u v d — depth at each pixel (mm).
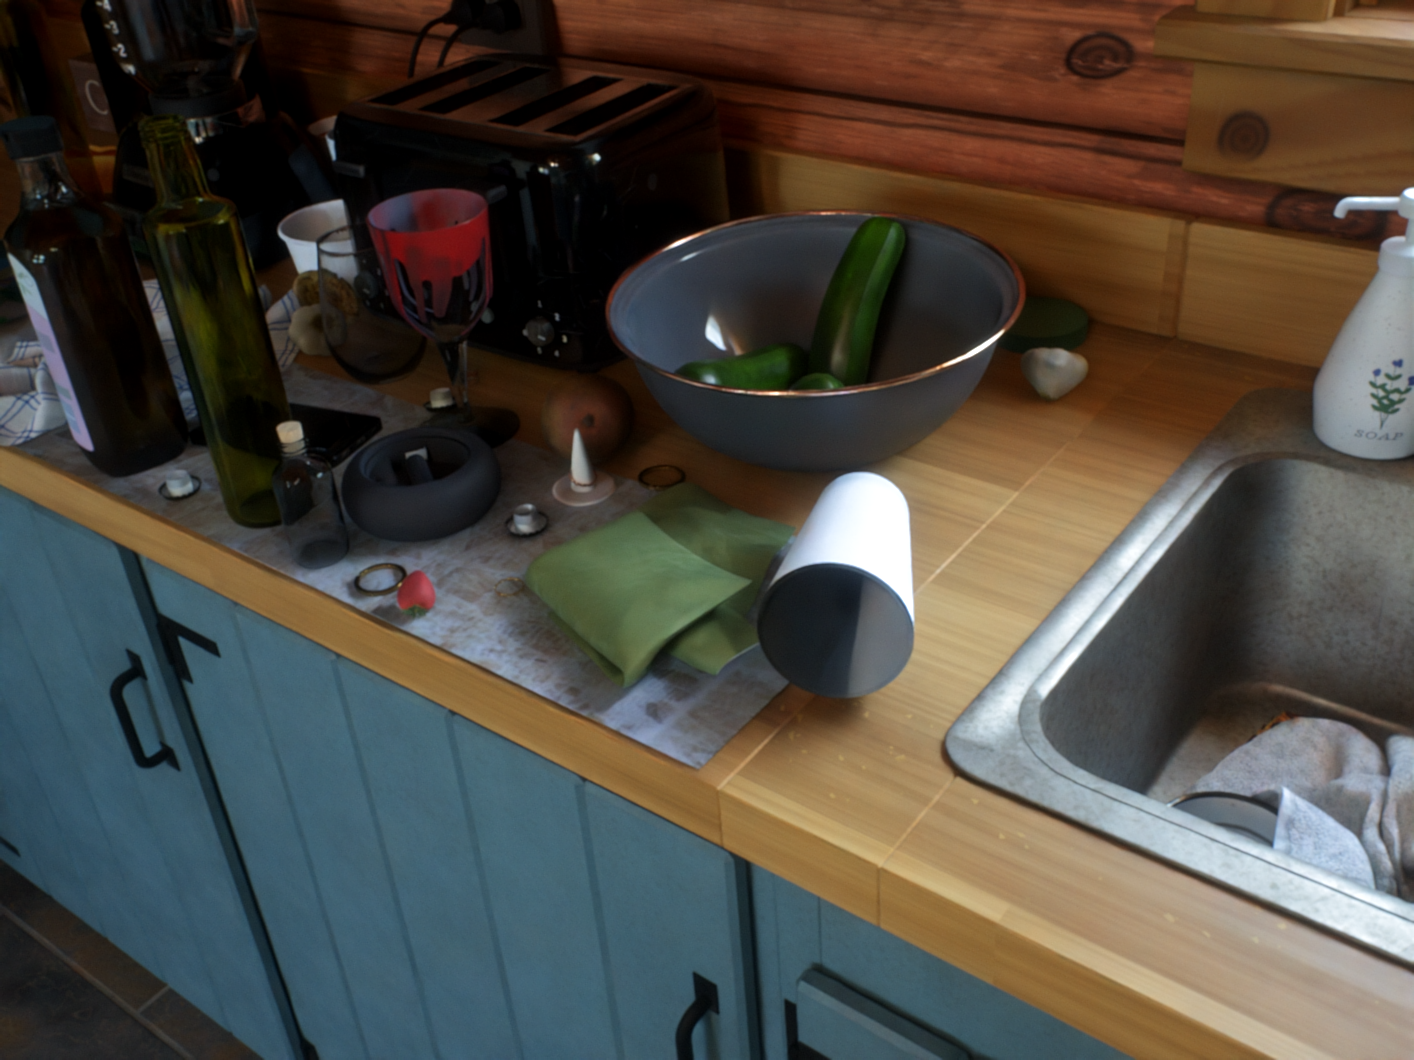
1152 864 698
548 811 935
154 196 1382
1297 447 1004
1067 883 691
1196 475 983
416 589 898
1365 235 1064
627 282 1064
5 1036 1794
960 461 1027
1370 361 950
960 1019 802
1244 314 1116
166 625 1171
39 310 1015
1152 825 714
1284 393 1070
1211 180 1122
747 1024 916
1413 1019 617
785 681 831
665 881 886
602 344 1166
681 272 1106
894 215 1115
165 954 1631
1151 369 1124
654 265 1090
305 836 1212
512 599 919
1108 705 891
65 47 1978
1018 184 1215
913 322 1114
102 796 1498
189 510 1043
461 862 1051
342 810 1139
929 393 933
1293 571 1027
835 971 856
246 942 1438
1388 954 642
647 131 1140
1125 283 1165
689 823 794
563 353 1169
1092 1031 667
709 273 1124
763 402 919
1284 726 987
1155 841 705
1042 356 1075
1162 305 1155
